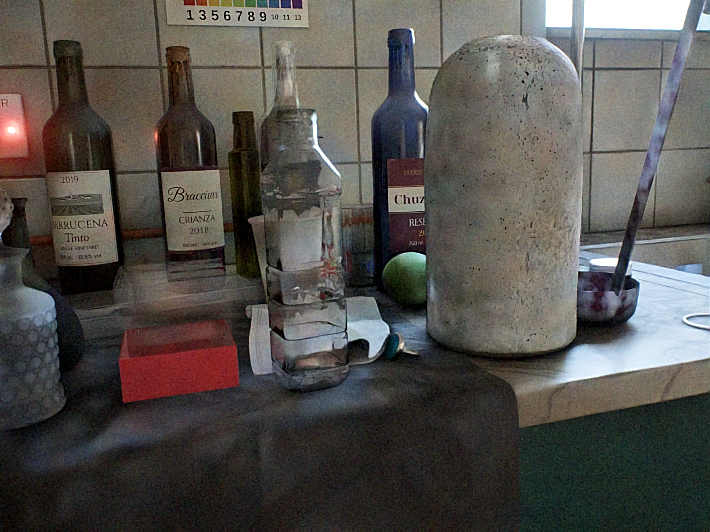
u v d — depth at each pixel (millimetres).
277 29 951
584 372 459
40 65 865
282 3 944
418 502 410
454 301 498
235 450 372
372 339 546
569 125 468
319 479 387
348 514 396
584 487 500
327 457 387
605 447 500
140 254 944
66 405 432
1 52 849
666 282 741
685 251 1087
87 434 383
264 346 544
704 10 761
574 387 444
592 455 497
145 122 917
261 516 382
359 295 732
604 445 499
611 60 1131
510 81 455
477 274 480
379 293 742
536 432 478
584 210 1166
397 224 704
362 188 1031
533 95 454
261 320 615
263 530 384
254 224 669
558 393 441
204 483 366
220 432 377
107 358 532
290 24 952
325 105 991
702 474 536
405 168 691
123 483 353
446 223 492
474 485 422
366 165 1027
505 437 424
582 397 448
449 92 479
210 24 919
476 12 1040
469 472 419
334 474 390
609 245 1038
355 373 472
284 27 953
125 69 897
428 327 541
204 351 442
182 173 745
